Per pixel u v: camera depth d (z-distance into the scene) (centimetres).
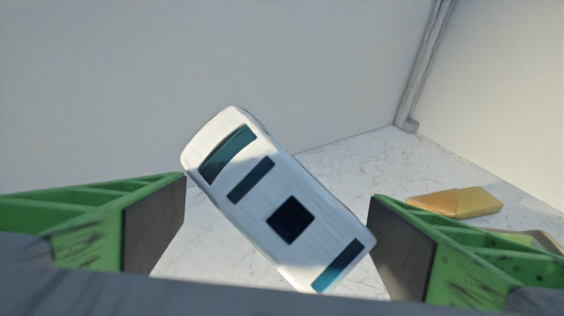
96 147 31.3
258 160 10.1
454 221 9.1
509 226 41.9
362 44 45.2
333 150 51.6
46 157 29.2
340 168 47.8
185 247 33.3
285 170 10.0
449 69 52.5
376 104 54.9
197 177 11.4
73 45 26.0
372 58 48.0
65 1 24.3
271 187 9.9
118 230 7.2
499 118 48.6
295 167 10.0
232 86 36.5
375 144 54.7
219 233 35.3
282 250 9.8
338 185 44.5
